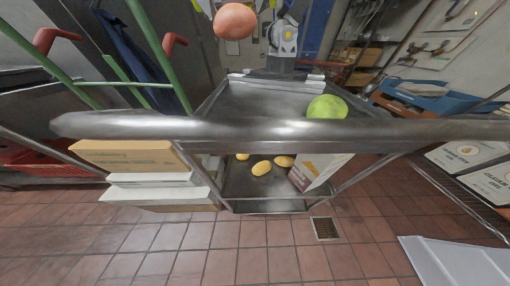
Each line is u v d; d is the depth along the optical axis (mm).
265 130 81
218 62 2261
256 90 445
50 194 915
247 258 683
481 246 689
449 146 1021
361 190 1027
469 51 1112
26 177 775
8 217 794
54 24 483
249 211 706
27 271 619
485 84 1033
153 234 751
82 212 830
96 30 607
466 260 702
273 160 601
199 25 1515
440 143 1147
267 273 642
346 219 852
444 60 1245
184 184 573
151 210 774
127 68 719
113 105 767
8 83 465
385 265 680
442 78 1274
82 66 596
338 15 2015
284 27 354
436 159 1094
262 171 502
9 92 445
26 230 745
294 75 433
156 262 659
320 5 1666
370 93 1807
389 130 86
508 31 940
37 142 518
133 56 649
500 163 878
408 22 1564
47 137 969
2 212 814
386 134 86
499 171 809
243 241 740
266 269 653
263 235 766
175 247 708
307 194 472
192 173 562
